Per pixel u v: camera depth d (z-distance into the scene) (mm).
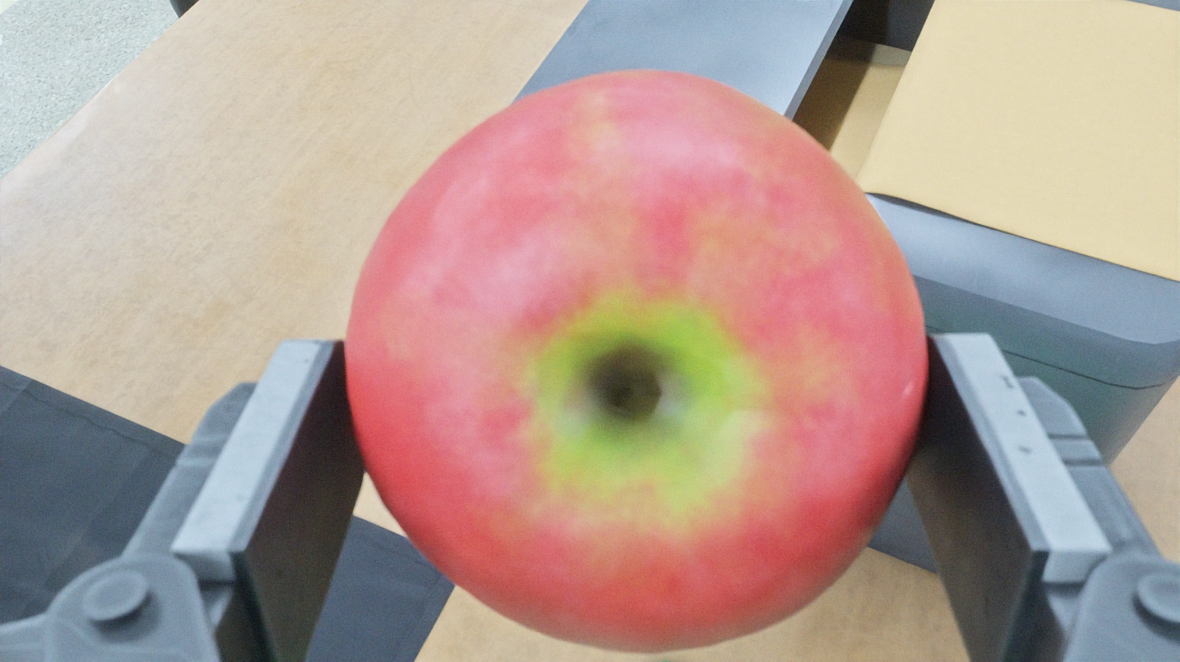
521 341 96
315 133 500
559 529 98
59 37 1781
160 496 101
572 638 107
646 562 97
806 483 97
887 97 334
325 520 112
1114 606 79
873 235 104
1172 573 82
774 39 291
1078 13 290
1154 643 76
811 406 96
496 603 106
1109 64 276
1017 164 255
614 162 96
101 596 81
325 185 478
